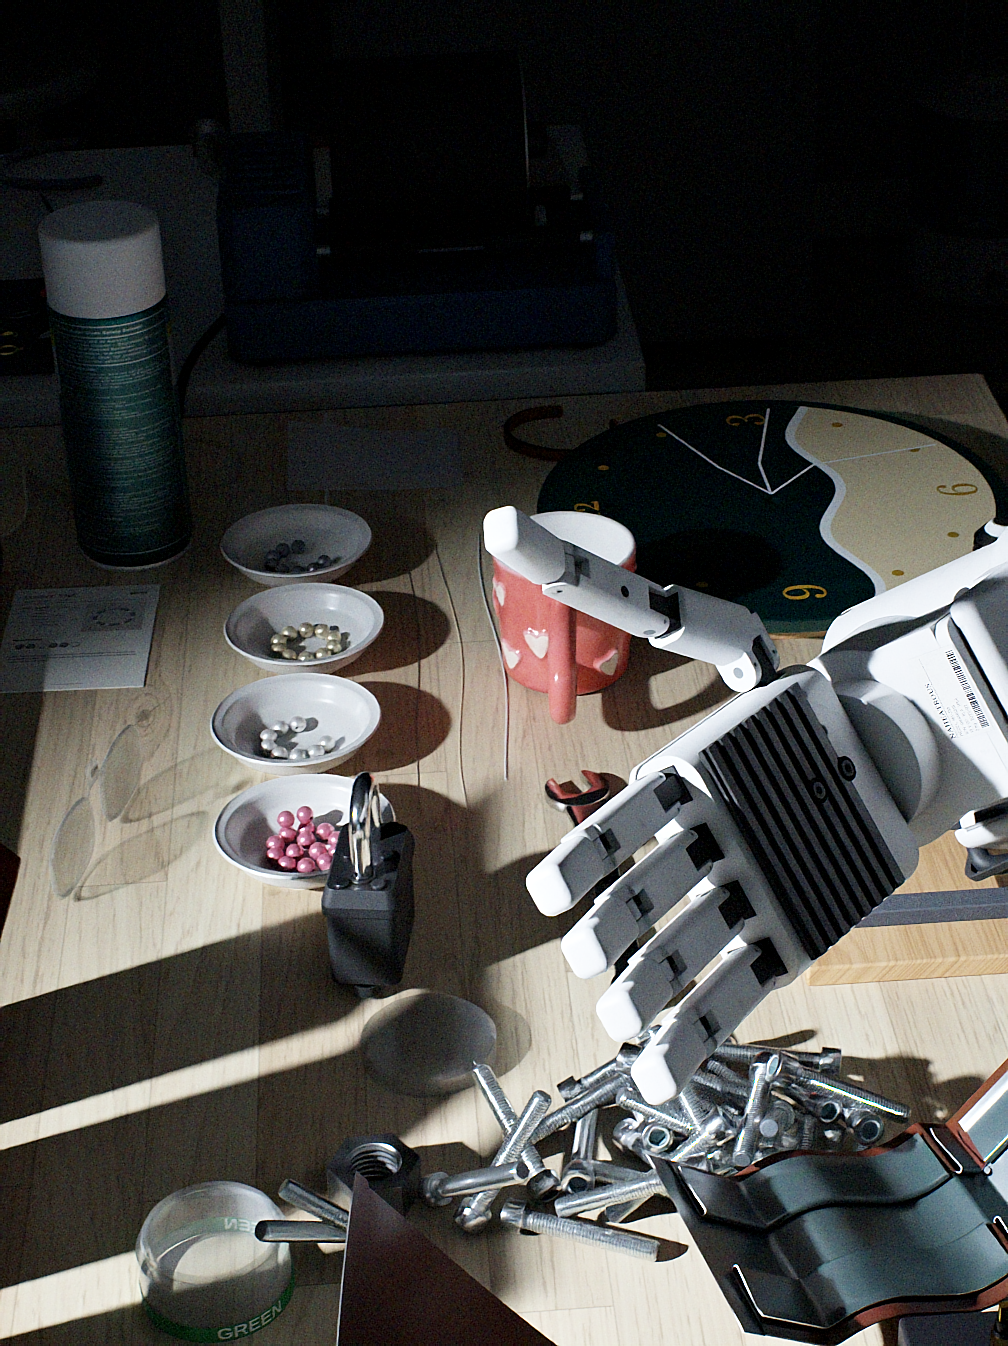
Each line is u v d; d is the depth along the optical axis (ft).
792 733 2.614
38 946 3.530
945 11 11.714
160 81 11.641
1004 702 2.671
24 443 4.892
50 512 4.643
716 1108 2.985
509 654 4.035
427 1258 2.374
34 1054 3.331
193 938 3.535
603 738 3.938
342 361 5.171
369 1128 3.188
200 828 3.763
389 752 3.923
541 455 4.754
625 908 2.362
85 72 10.044
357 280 5.158
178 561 4.469
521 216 5.094
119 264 4.149
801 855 2.553
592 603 2.519
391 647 4.193
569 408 4.949
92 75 10.089
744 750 2.548
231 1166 3.136
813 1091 3.067
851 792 2.638
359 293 5.100
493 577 3.999
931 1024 3.326
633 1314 2.904
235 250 4.996
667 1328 2.884
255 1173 3.124
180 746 3.956
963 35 11.521
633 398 4.978
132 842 3.738
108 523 4.387
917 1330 2.799
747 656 2.652
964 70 11.472
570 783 3.834
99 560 4.448
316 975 3.455
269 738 3.910
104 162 6.217
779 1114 2.998
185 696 4.082
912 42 11.780
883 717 2.689
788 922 2.524
